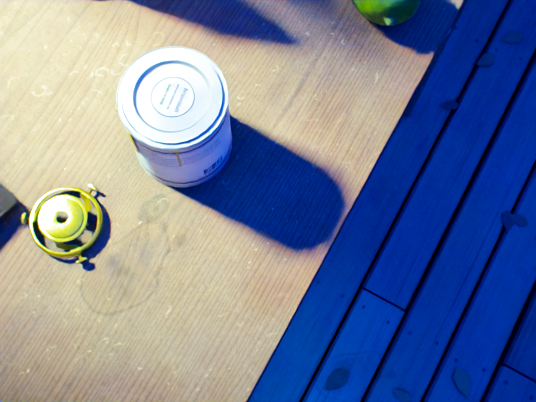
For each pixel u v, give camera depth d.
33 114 0.704
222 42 0.726
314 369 1.402
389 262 1.456
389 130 0.702
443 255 1.461
